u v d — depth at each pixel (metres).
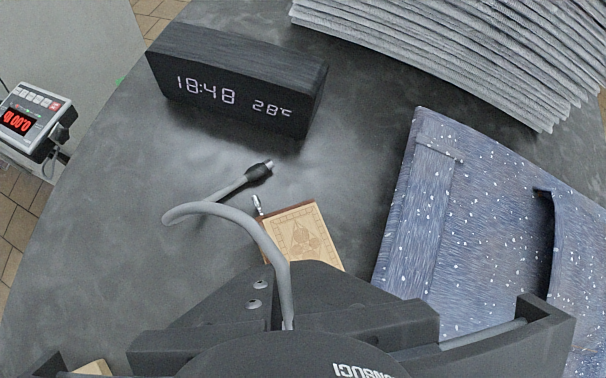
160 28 1.620
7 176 1.253
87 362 0.206
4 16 0.438
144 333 0.072
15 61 0.551
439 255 0.222
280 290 0.139
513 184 0.250
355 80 0.312
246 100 0.247
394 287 0.209
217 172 0.266
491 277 0.222
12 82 0.574
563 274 0.192
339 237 0.261
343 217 0.267
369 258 0.259
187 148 0.269
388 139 0.295
